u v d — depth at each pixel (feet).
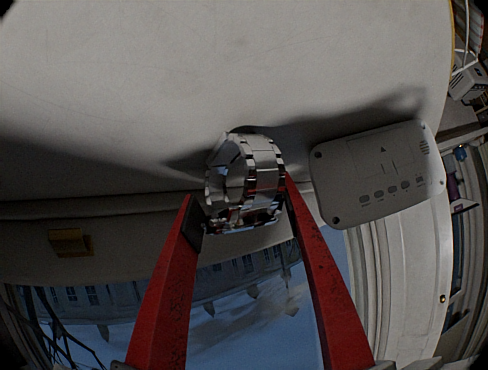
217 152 0.397
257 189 0.272
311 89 0.243
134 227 0.615
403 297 1.287
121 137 0.253
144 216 0.650
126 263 0.553
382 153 0.408
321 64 0.190
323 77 0.216
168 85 0.184
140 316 0.172
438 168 0.332
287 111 0.299
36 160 0.194
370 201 0.409
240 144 0.278
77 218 0.489
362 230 1.714
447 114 1.518
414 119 0.374
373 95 0.266
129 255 0.570
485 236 1.067
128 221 0.608
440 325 0.704
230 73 0.190
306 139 0.445
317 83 0.230
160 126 0.261
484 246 1.046
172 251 0.262
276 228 0.995
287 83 0.225
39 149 0.175
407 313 1.186
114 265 0.523
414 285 1.223
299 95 0.256
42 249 0.356
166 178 0.515
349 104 0.297
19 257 0.266
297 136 0.416
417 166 0.363
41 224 0.381
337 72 0.206
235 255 0.829
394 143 0.396
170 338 0.172
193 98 0.220
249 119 0.305
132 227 0.611
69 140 0.200
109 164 0.328
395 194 0.385
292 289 1.000
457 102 1.418
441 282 0.920
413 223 1.361
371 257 1.644
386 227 1.616
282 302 0.931
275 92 0.242
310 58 0.179
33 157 0.181
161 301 0.193
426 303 1.014
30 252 0.313
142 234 0.625
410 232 1.382
